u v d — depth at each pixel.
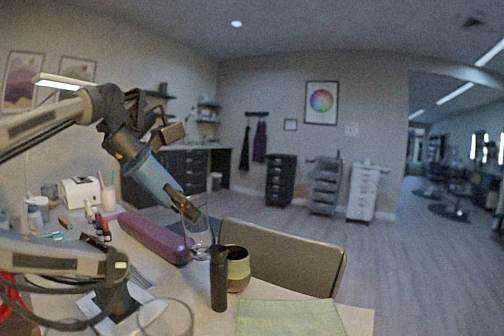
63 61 1.509
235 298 0.384
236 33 2.812
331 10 1.903
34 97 1.279
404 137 2.565
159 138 0.350
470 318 0.515
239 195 3.818
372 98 2.769
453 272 1.130
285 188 3.109
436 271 1.246
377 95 2.723
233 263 0.383
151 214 2.483
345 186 3.080
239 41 3.107
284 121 3.509
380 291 1.196
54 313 0.177
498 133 2.362
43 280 0.237
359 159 2.948
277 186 3.171
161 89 2.885
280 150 3.597
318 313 0.335
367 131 2.856
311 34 2.616
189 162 3.056
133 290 0.334
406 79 2.449
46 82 0.312
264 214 2.934
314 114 3.248
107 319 0.230
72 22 1.429
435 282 1.099
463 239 1.679
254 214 2.908
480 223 2.003
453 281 1.009
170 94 2.997
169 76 3.086
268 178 3.238
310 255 0.485
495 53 1.077
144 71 2.644
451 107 4.258
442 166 5.524
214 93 4.174
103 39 1.917
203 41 3.110
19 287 0.076
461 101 3.450
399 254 1.704
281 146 3.583
